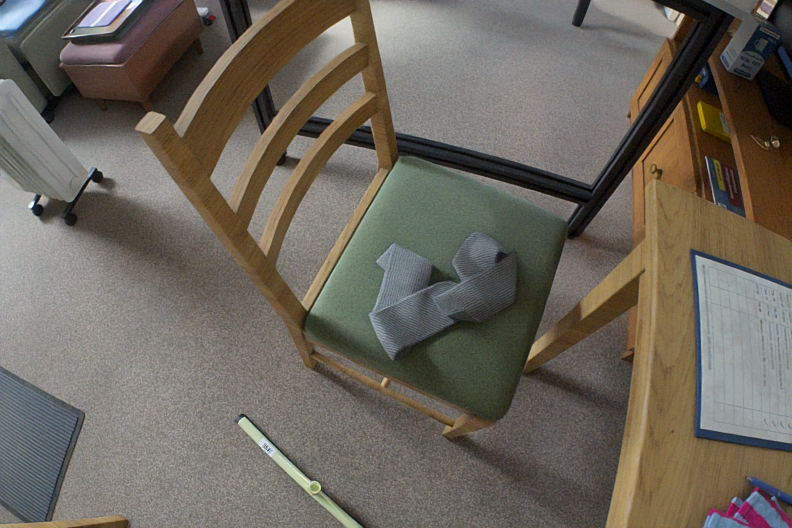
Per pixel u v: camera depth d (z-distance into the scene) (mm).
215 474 1054
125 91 1369
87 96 1443
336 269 752
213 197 436
